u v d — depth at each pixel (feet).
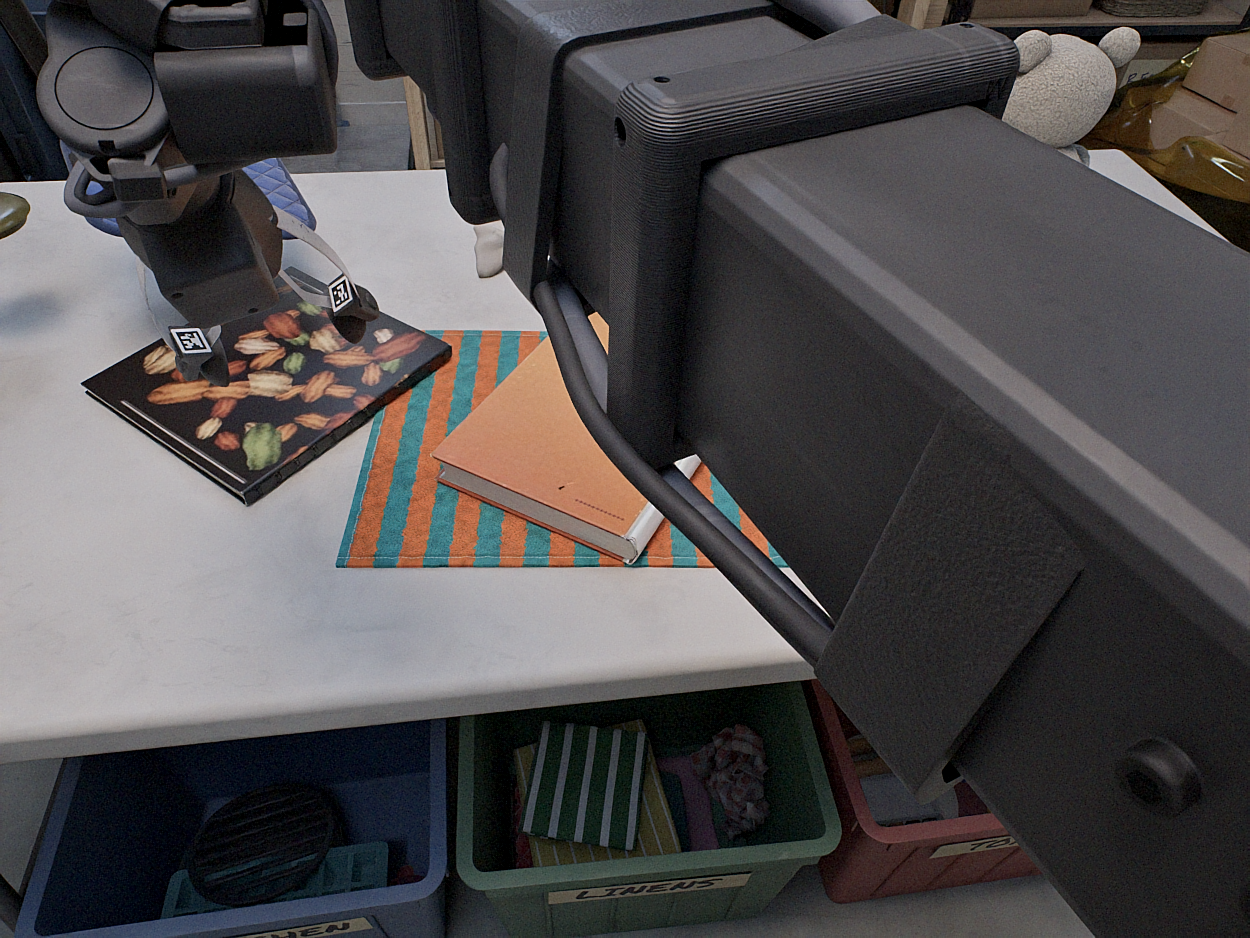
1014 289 0.277
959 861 3.552
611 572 2.145
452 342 2.754
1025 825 0.285
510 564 2.134
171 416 2.421
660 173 0.330
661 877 3.014
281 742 3.909
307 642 1.973
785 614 0.355
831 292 0.290
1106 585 0.225
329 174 3.538
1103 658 0.233
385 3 0.703
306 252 3.120
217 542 2.168
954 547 0.265
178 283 1.177
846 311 0.285
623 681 1.975
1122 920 0.259
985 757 0.293
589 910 3.440
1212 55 6.372
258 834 4.015
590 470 2.233
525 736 4.177
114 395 2.479
